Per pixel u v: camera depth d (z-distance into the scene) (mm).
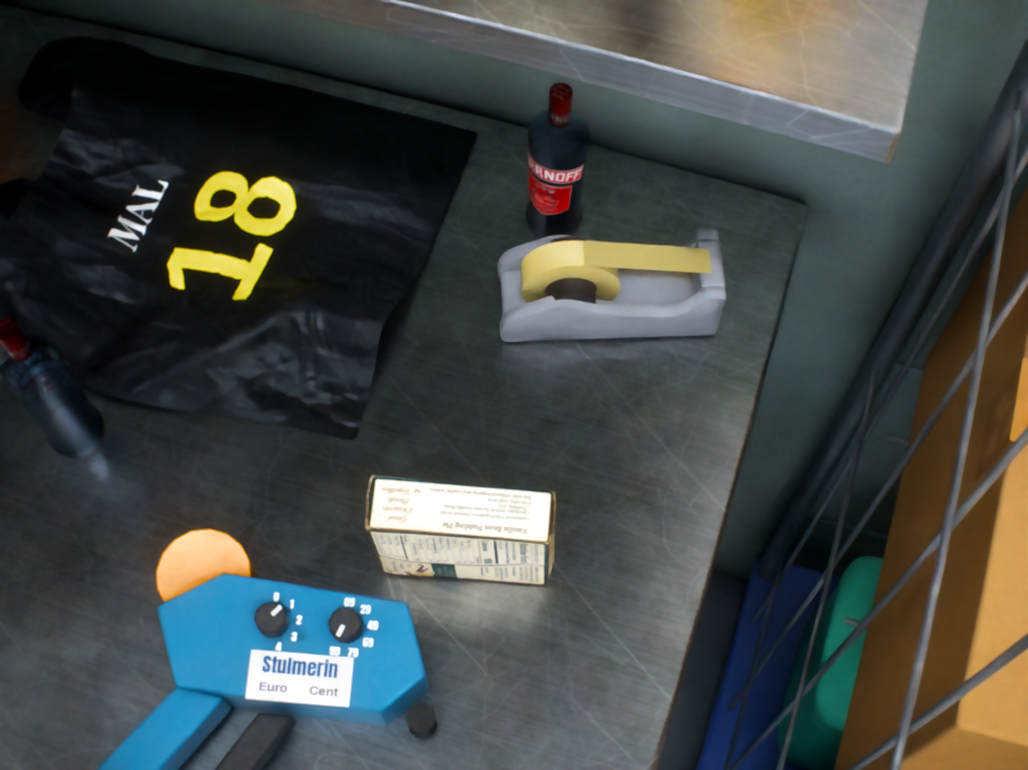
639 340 961
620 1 479
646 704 854
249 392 933
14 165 1018
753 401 943
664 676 862
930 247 935
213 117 1027
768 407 1348
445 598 881
